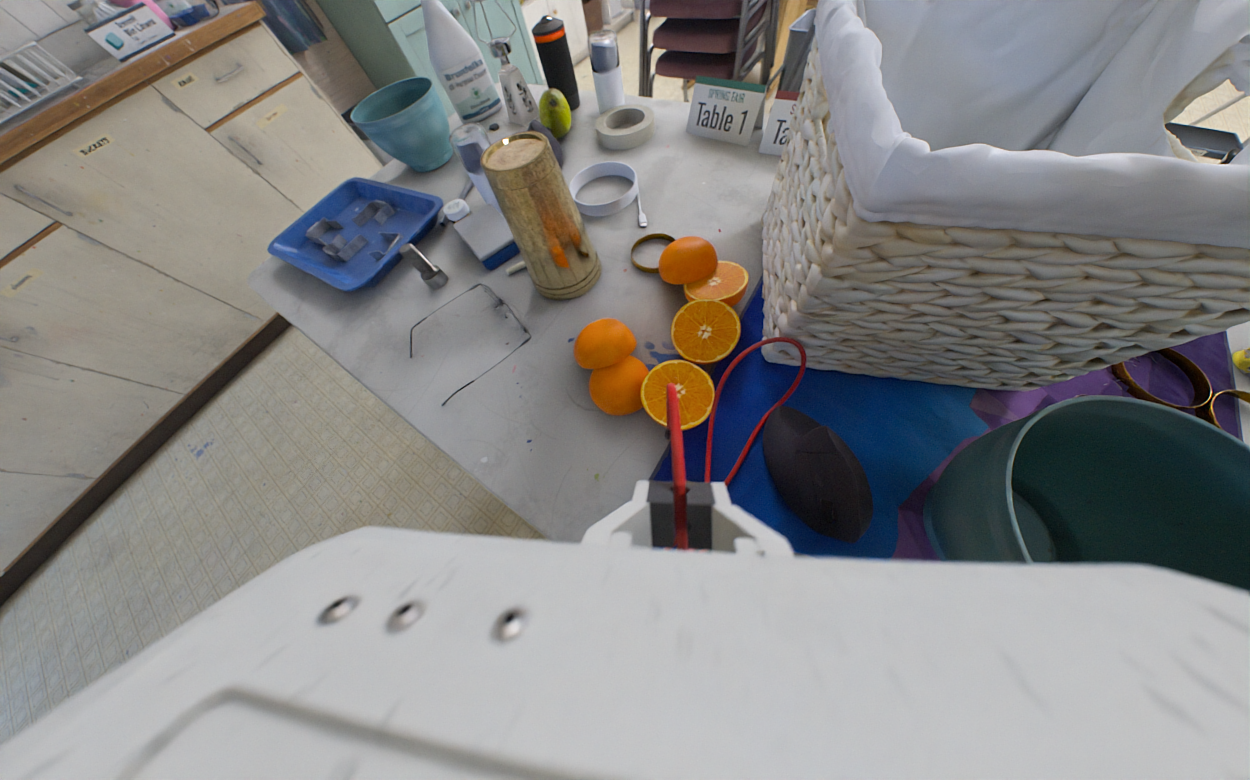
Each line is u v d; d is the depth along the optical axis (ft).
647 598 0.174
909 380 0.919
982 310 0.585
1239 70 0.497
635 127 1.644
